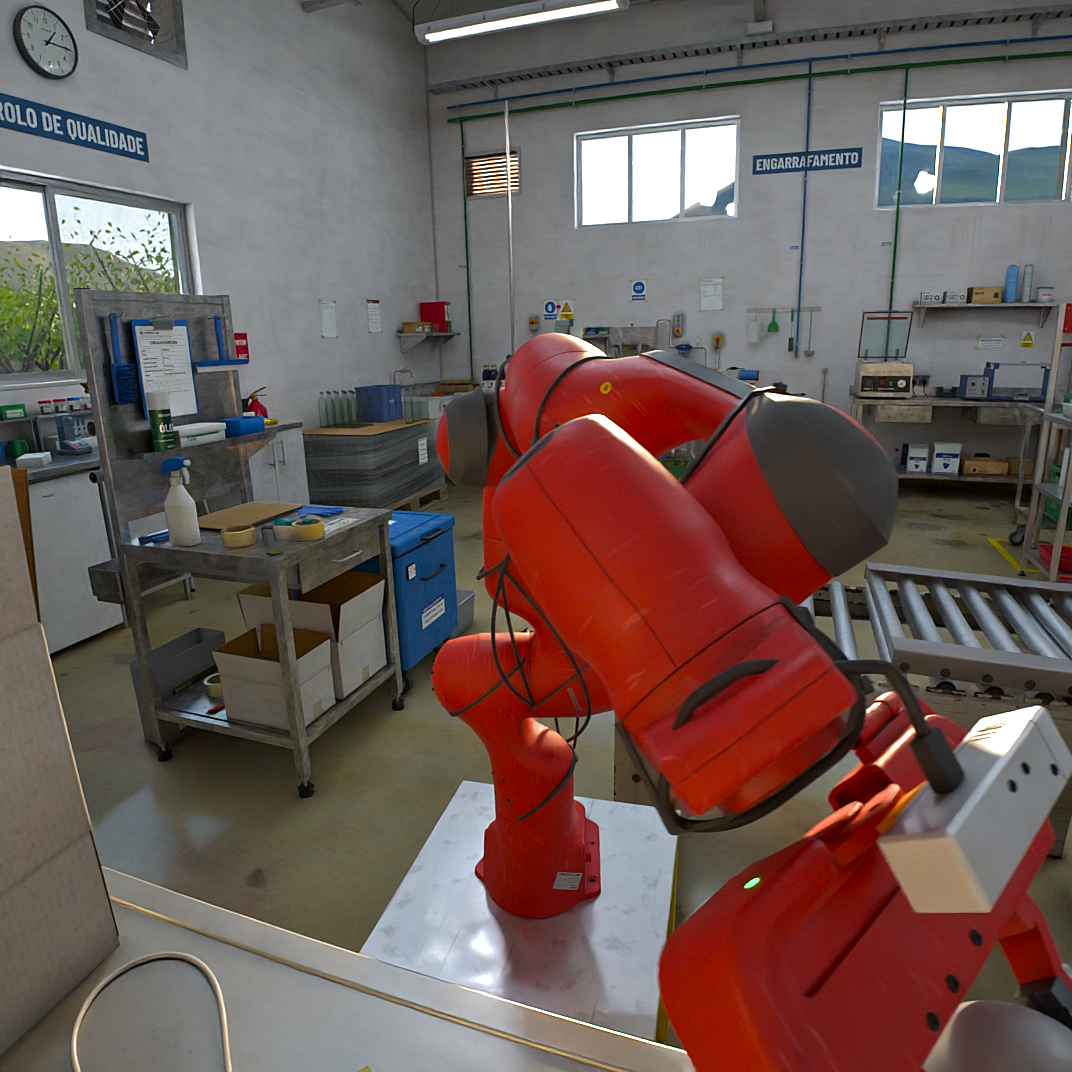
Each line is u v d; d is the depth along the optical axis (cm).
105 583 226.6
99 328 206.9
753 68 612.8
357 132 609.3
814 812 206.9
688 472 37.6
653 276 689.6
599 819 113.4
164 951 68.1
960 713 127.7
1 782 56.6
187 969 66.1
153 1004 62.2
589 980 83.8
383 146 649.6
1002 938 27.7
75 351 388.2
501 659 87.0
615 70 651.6
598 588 28.4
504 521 32.2
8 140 332.4
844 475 32.8
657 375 48.7
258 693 221.9
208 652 263.9
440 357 788.6
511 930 91.6
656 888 98.3
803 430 33.7
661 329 700.3
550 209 706.1
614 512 29.0
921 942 23.4
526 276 732.2
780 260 647.4
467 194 732.9
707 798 21.2
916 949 23.1
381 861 191.7
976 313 604.1
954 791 21.1
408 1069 56.4
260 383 521.2
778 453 34.1
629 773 155.5
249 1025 60.3
